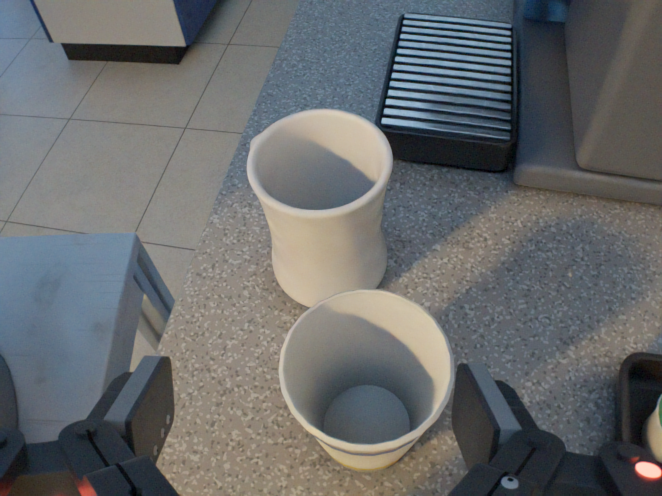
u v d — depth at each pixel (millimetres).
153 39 1937
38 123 1925
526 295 421
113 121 1897
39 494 109
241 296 435
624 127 394
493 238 451
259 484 357
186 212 1654
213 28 2158
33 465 111
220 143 1801
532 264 435
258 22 2159
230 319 425
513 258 439
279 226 352
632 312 407
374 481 354
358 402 380
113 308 504
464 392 153
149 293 582
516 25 564
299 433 374
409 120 514
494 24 537
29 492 109
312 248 358
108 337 488
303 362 316
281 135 369
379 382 380
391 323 322
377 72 569
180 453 370
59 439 113
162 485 94
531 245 445
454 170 492
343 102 547
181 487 358
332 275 386
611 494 105
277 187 390
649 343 392
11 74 2107
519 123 480
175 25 1868
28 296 516
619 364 385
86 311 503
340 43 599
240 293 436
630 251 436
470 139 457
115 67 2067
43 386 464
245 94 1924
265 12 2195
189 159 1771
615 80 365
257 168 351
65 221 1665
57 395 459
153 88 1978
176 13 1829
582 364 388
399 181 488
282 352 289
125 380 149
